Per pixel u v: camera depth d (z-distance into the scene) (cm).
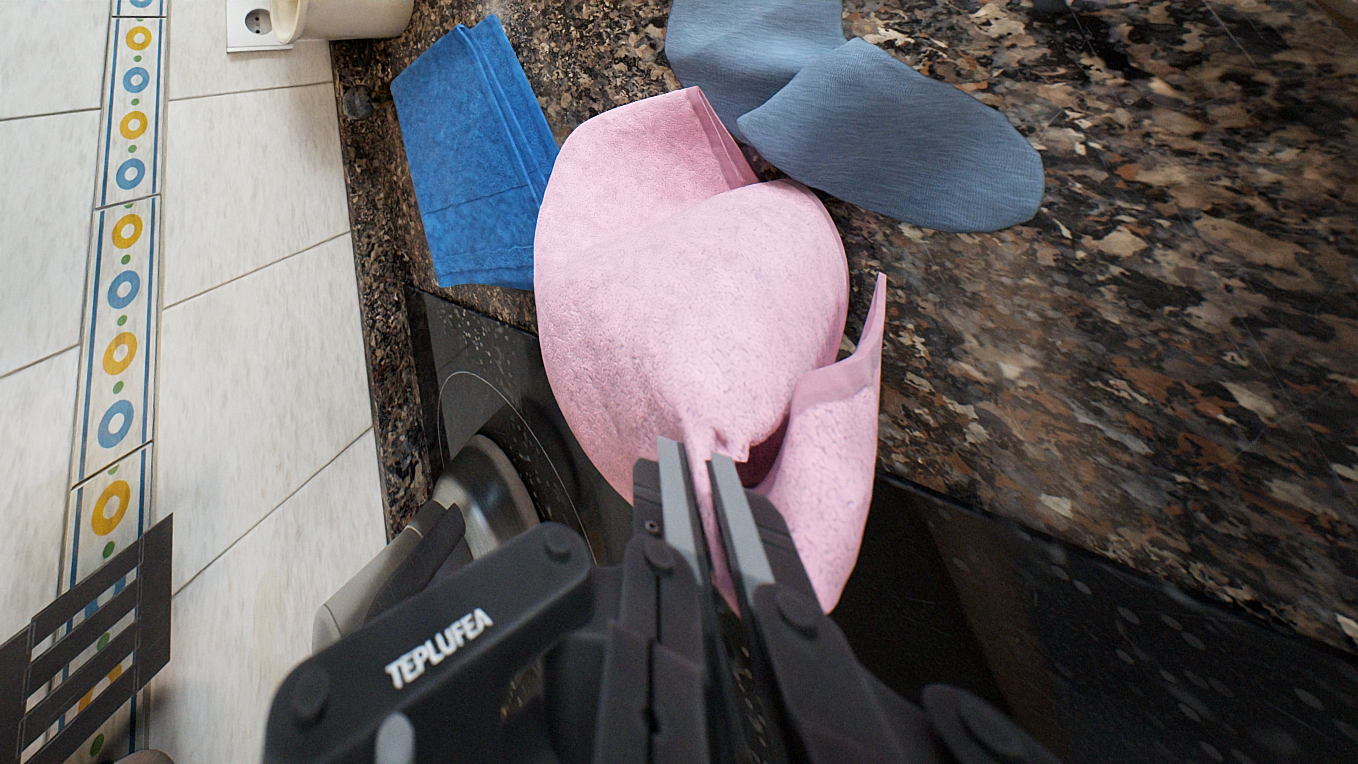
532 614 5.9
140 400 30.6
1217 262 11.2
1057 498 13.0
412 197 44.3
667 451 9.3
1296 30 10.6
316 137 47.7
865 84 15.0
